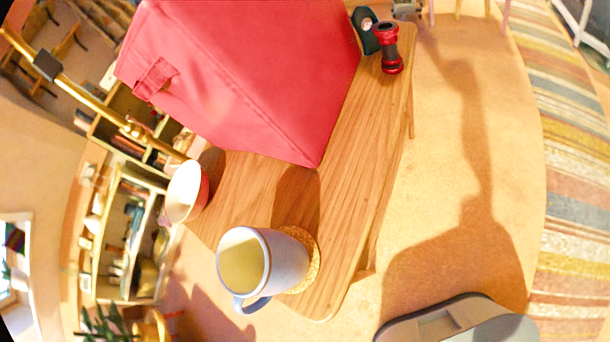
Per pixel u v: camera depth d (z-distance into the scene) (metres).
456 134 0.725
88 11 0.354
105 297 0.605
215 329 0.769
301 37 0.196
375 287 0.628
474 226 0.570
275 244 0.184
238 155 0.388
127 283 0.761
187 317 0.861
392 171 0.600
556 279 0.320
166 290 1.013
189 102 0.209
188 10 0.088
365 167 0.272
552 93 0.541
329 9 0.229
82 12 0.309
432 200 0.673
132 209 0.918
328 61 0.257
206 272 0.937
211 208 0.361
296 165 0.319
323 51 0.240
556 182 0.447
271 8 0.147
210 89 0.160
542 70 0.596
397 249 0.656
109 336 0.337
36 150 0.266
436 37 0.980
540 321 0.286
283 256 0.184
